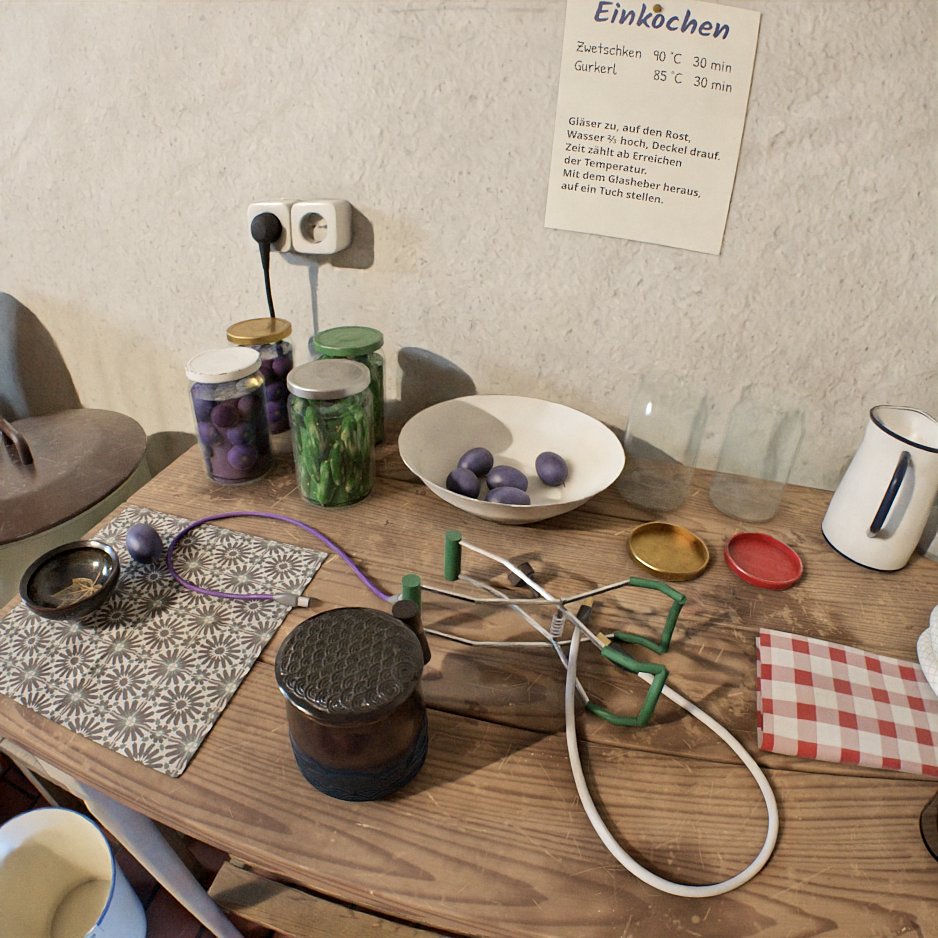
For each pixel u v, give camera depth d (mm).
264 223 666
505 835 325
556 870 305
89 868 880
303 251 697
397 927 760
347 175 678
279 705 400
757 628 486
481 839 322
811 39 474
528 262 684
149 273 817
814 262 594
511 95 588
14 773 1063
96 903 856
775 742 370
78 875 873
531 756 376
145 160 722
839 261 585
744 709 408
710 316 661
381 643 331
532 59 562
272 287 782
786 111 522
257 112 657
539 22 539
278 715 393
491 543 581
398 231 702
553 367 745
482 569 546
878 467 520
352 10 570
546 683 432
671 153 578
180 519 584
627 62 539
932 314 578
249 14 591
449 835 324
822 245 582
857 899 270
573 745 376
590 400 755
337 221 670
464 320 742
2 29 643
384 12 565
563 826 331
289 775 352
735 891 287
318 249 690
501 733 392
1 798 1001
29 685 381
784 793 343
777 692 408
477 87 592
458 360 773
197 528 573
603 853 314
